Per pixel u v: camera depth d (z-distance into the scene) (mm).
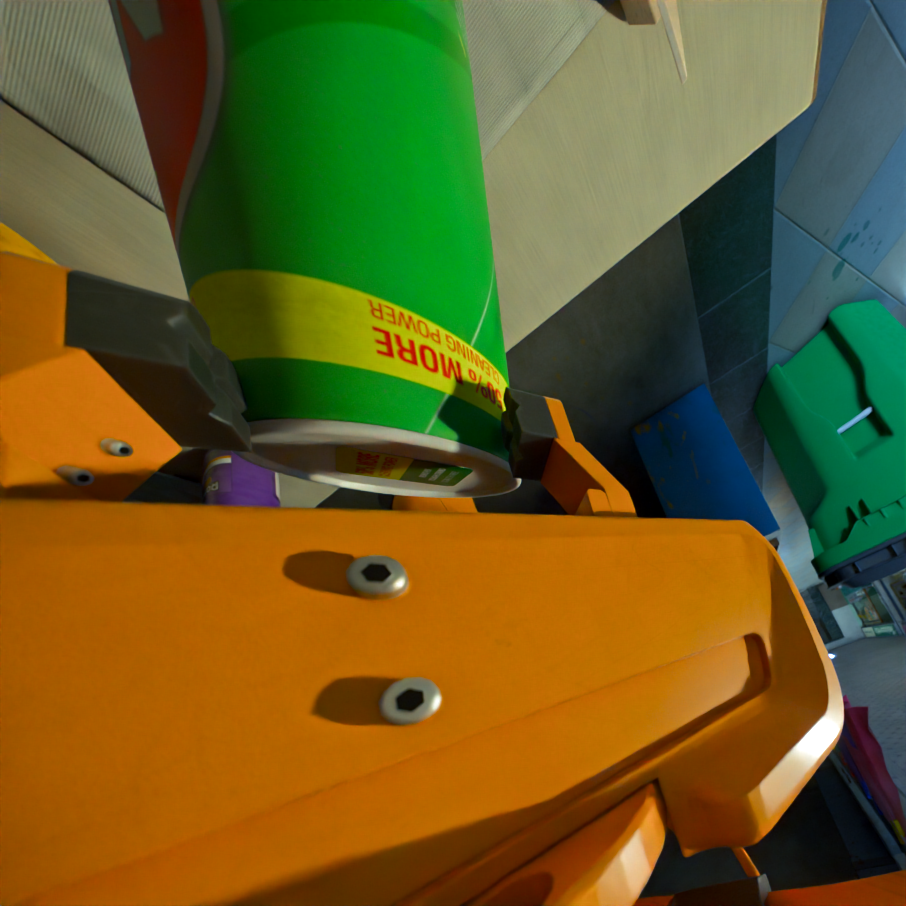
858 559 1186
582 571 60
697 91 241
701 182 287
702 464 1355
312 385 61
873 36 698
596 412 1344
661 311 1066
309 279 59
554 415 82
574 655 53
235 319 58
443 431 74
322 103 57
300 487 419
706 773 54
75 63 164
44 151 181
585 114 233
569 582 57
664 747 58
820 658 85
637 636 62
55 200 194
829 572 1254
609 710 56
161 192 58
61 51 161
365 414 65
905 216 1062
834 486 1271
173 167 55
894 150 892
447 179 73
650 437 1459
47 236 204
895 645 6901
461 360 77
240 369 60
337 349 62
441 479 105
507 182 249
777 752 60
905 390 1127
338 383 62
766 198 890
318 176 58
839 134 823
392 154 64
